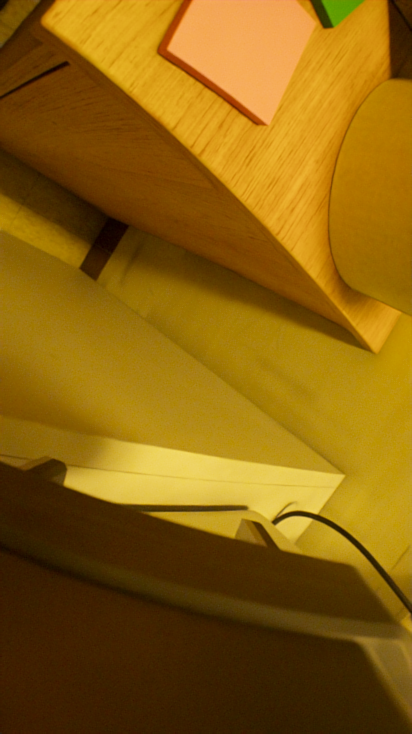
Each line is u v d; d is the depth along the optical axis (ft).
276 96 0.617
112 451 0.611
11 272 1.326
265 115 0.626
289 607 0.171
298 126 0.718
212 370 2.015
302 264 0.944
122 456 0.631
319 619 0.168
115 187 1.563
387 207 0.771
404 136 0.705
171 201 1.254
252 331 1.925
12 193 2.493
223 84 0.548
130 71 0.482
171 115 0.558
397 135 0.716
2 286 1.058
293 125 0.709
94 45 0.431
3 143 1.956
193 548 0.208
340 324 1.596
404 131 0.705
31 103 0.892
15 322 0.832
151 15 0.446
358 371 1.548
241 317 1.988
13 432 0.480
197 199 1.046
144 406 0.842
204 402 1.226
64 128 1.006
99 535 0.188
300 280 1.280
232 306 2.043
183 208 1.259
